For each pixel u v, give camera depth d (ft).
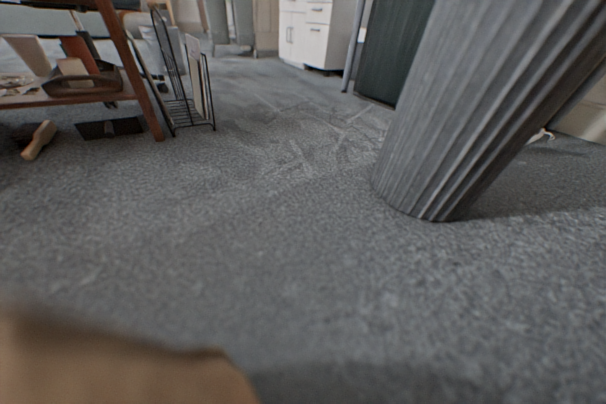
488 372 1.073
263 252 1.518
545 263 1.624
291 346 1.097
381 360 1.079
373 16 3.970
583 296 1.435
